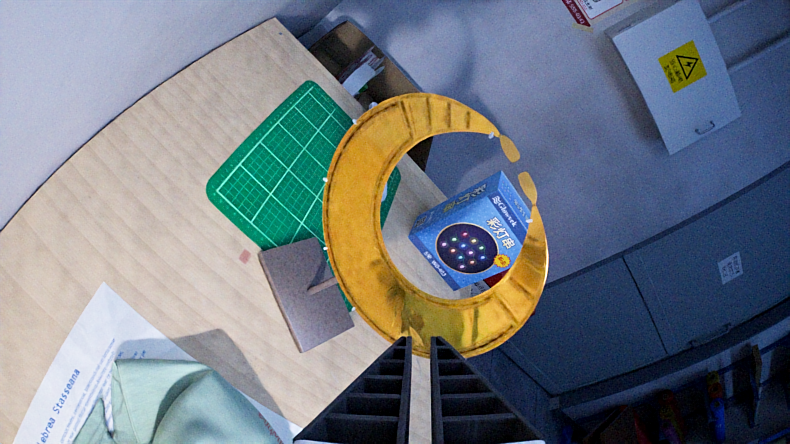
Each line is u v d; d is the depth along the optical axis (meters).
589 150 1.323
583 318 2.091
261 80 0.515
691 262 1.683
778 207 1.331
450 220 0.582
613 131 1.252
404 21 1.174
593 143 1.302
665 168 1.280
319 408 0.380
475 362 2.158
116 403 0.225
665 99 1.027
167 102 0.381
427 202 0.711
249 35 0.530
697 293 1.802
